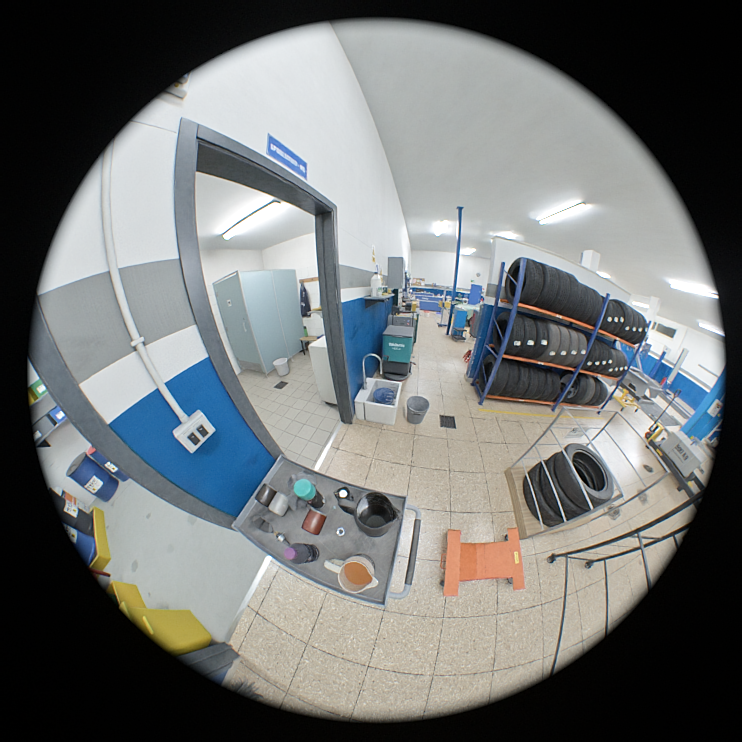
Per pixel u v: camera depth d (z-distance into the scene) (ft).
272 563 1.819
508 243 4.506
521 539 1.915
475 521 2.760
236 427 1.500
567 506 1.442
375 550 1.194
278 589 1.333
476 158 3.566
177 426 0.799
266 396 7.353
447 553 2.049
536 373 5.512
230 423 1.418
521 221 8.190
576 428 2.253
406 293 25.743
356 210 3.530
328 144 1.482
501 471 3.853
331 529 1.387
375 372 8.992
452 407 6.758
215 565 1.221
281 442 5.079
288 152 0.987
